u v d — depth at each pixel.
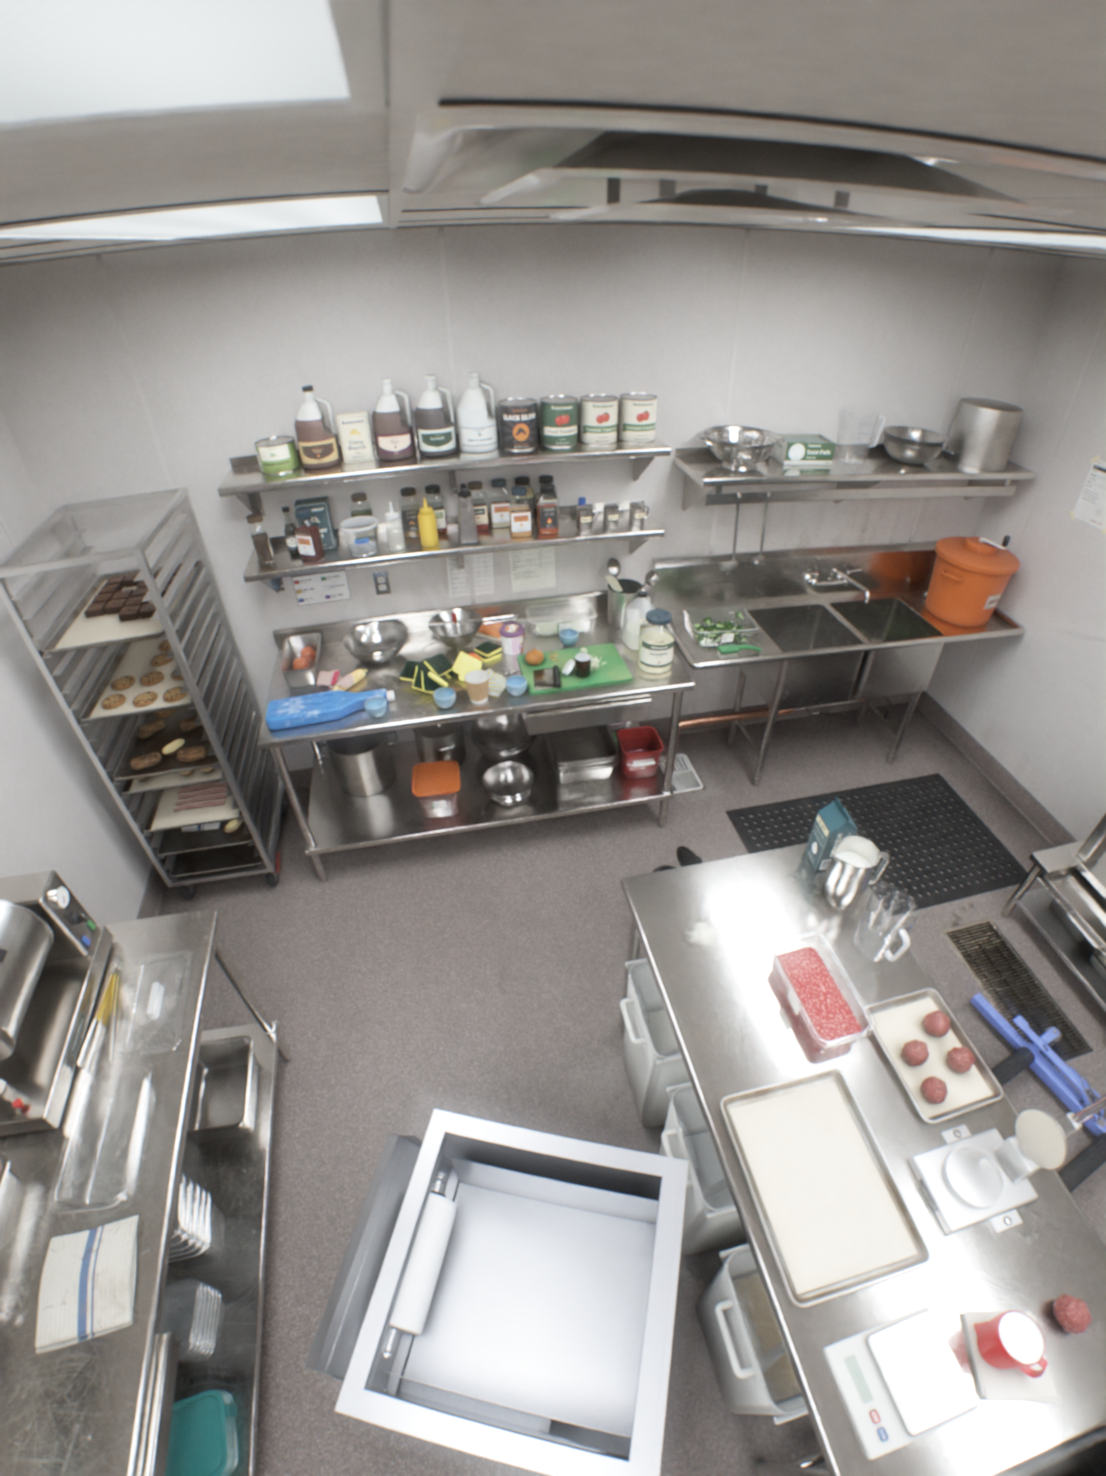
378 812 3.217
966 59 0.203
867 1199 1.339
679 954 1.841
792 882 2.029
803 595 3.524
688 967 1.809
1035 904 2.865
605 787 3.343
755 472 2.781
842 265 2.535
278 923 3.015
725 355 2.701
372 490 2.774
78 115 0.249
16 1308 1.161
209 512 2.667
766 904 1.967
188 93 0.238
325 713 2.637
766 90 0.270
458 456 2.554
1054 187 0.501
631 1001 2.032
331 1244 2.022
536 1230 1.556
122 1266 1.213
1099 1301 1.162
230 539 2.762
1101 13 0.151
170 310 2.169
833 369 2.822
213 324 2.233
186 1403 1.463
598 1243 1.533
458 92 0.278
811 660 3.155
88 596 2.486
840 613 3.581
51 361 2.170
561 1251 1.520
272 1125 2.107
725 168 0.425
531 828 3.478
